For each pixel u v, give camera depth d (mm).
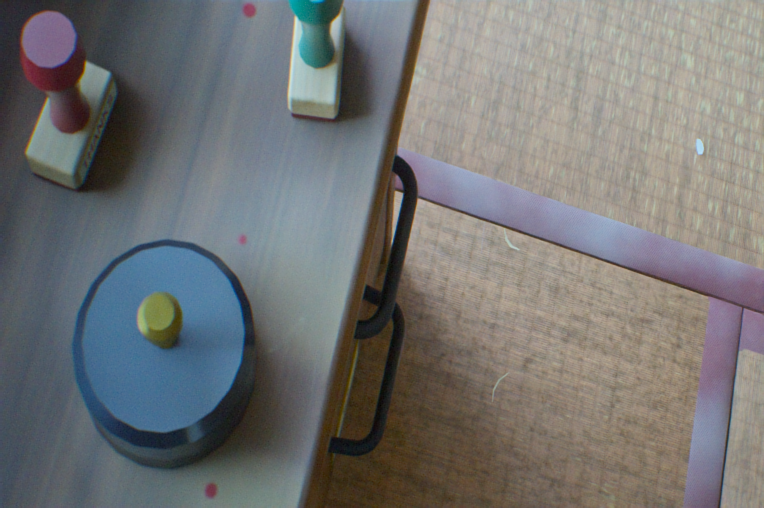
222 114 648
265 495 593
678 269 1064
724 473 1019
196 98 648
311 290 628
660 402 1026
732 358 1049
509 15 1111
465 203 1047
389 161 662
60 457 582
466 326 1016
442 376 999
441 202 1045
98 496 580
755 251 1084
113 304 579
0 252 606
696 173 1097
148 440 566
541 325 1028
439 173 1051
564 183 1071
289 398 609
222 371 579
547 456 995
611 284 1050
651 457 1010
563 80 1101
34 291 603
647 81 1116
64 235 614
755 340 1057
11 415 584
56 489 577
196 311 585
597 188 1075
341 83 665
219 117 647
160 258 590
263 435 601
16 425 583
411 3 687
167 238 622
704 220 1085
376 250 927
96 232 617
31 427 584
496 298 1028
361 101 664
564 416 1007
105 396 566
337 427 881
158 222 624
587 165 1080
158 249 591
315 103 643
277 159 646
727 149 1110
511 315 1025
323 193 644
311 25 612
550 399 1010
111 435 568
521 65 1098
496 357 1012
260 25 667
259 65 660
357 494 959
